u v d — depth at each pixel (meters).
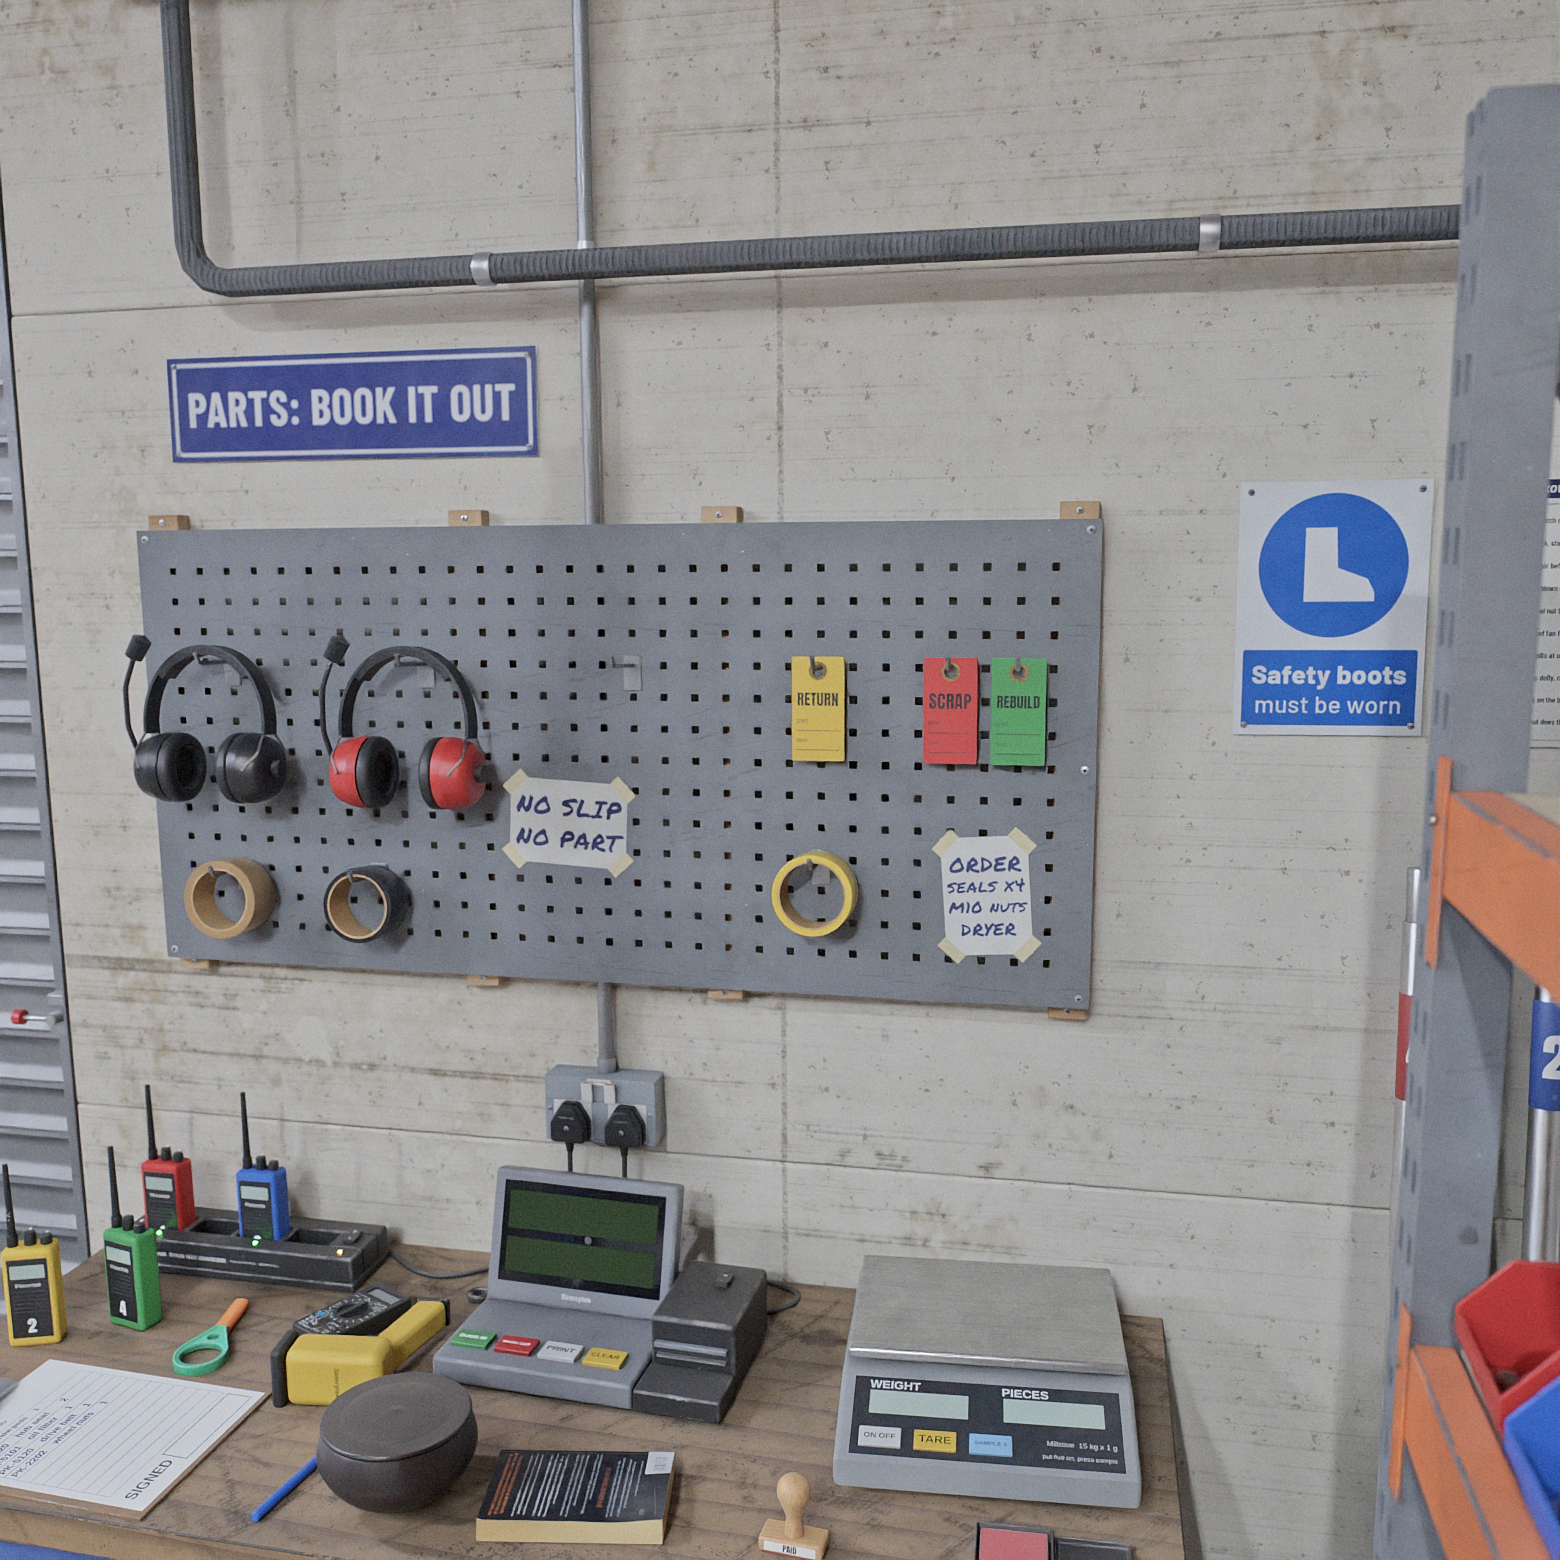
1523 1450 0.768
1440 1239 0.912
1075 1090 1.743
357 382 1.788
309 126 1.757
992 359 1.632
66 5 1.798
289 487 1.834
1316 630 1.601
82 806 1.970
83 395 1.874
